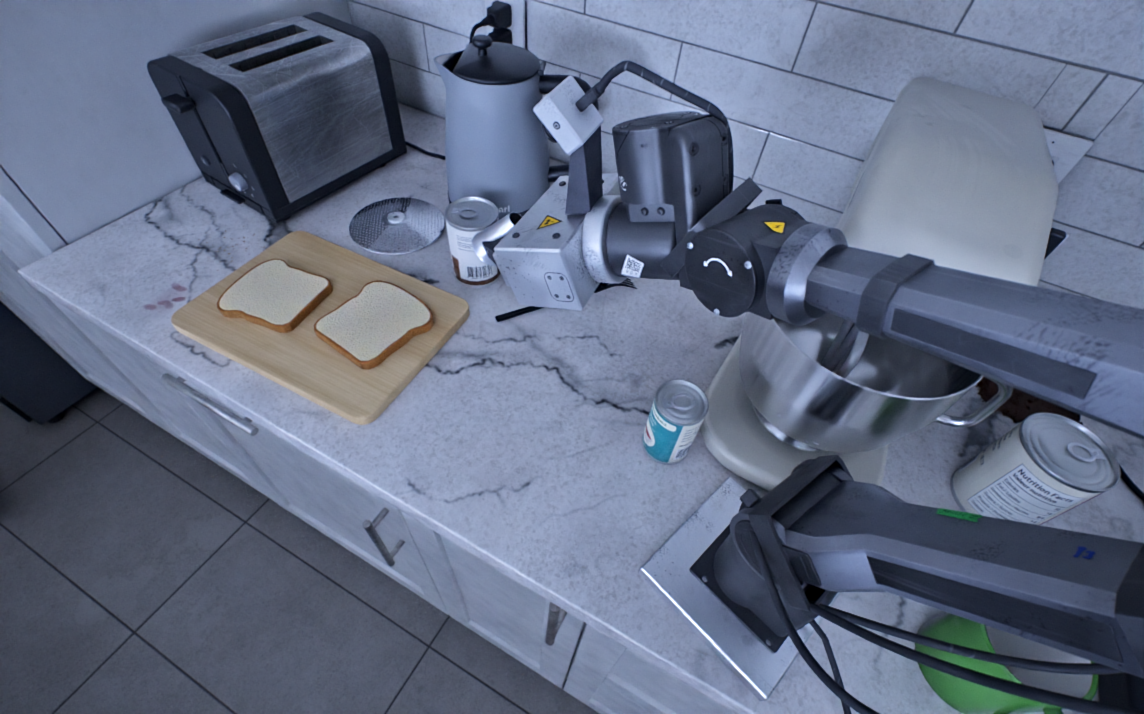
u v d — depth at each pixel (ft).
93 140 2.285
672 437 1.734
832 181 2.436
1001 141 1.307
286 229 2.523
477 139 2.168
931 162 1.207
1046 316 0.662
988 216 1.124
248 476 4.122
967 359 0.726
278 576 4.331
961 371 1.574
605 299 2.390
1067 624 0.753
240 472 4.329
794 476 1.283
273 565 4.382
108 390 4.753
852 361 1.479
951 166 1.199
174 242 2.405
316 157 2.512
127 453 4.903
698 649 1.506
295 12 2.833
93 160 2.314
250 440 3.203
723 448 1.816
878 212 1.140
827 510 1.161
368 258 2.364
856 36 2.034
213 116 2.172
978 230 1.107
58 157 2.203
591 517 1.730
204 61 2.223
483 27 2.757
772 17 2.123
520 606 2.698
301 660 3.970
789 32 2.129
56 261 2.272
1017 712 1.313
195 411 3.276
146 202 2.570
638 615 1.551
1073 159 1.945
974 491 1.793
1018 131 1.378
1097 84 1.806
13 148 2.070
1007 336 0.673
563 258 1.194
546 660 3.223
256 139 2.231
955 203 1.145
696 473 1.864
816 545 1.085
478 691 3.934
